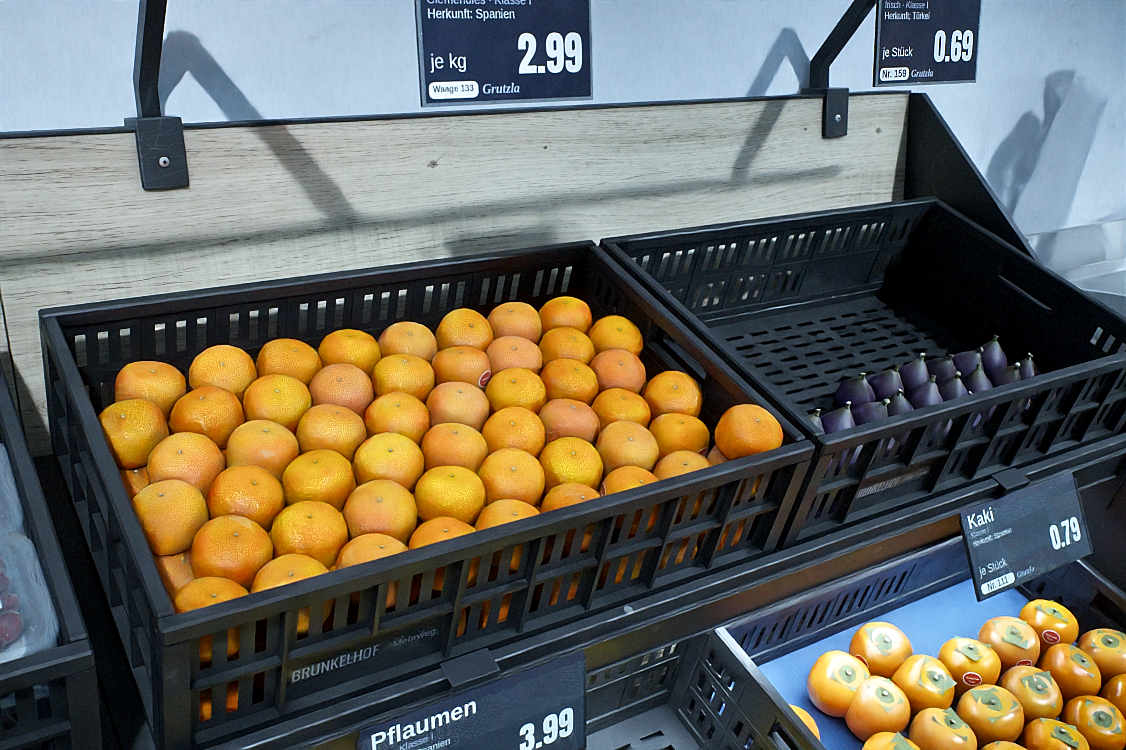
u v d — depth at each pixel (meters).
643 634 1.019
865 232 1.546
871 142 1.604
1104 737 1.290
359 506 0.888
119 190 1.052
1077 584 1.499
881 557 1.204
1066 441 1.368
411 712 0.869
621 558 1.008
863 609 1.445
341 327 1.149
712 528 1.017
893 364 1.493
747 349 1.452
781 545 1.108
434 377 1.067
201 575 0.822
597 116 1.333
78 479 0.954
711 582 1.045
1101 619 1.474
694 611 1.046
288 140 1.131
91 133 1.025
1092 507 1.490
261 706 0.829
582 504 0.894
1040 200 1.941
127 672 0.881
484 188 1.269
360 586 0.792
